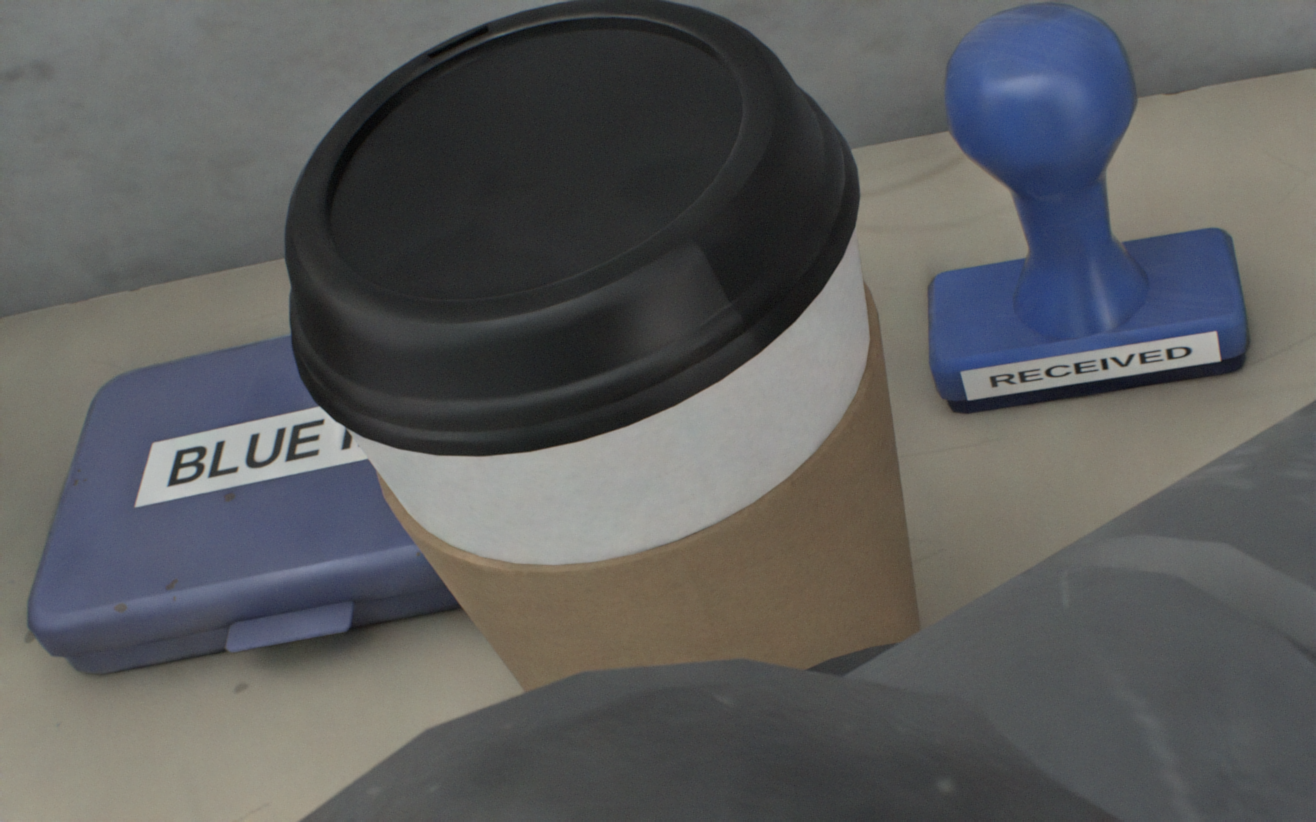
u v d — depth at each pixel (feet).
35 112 1.366
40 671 1.181
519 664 0.846
